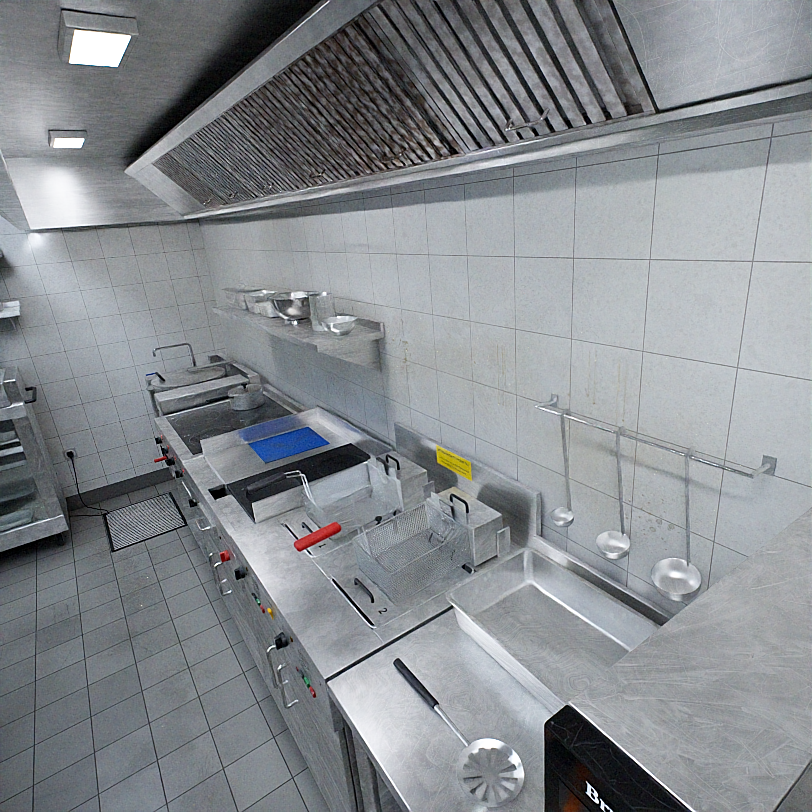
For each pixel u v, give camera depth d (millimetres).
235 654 2546
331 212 2229
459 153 1304
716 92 812
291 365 3151
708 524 1160
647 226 1098
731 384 1041
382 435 2380
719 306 1021
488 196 1450
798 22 676
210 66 1765
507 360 1558
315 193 2061
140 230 3845
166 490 4224
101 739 2185
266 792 1923
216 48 1595
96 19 1292
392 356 2118
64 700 2386
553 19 849
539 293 1388
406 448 2155
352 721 1155
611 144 999
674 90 846
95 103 2135
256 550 1786
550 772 546
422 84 1156
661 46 796
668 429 1179
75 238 3643
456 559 1562
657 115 894
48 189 3442
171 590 3040
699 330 1065
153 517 3834
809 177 857
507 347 1544
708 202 990
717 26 730
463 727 1120
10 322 3556
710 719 524
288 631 1475
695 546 1201
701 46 765
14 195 986
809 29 676
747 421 1034
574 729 524
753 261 953
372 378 2315
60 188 3475
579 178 1202
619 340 1224
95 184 3573
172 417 3147
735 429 1057
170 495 4136
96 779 2029
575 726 527
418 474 1915
